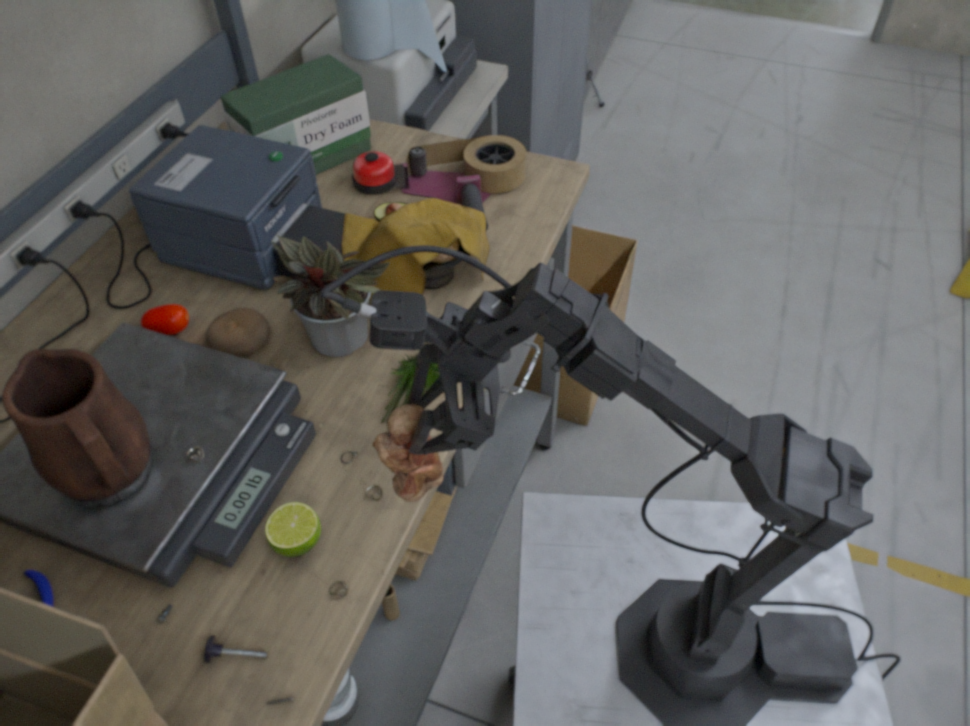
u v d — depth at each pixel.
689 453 2.204
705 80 3.476
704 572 1.162
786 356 2.431
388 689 1.562
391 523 1.054
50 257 1.377
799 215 2.868
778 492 0.737
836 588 1.143
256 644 0.950
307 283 1.166
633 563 1.172
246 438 1.091
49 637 0.670
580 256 2.359
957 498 2.100
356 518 1.059
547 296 0.662
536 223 1.452
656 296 2.608
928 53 3.601
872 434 2.237
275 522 1.007
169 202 1.263
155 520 0.995
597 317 0.676
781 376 2.379
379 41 1.679
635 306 2.579
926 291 2.606
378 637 1.631
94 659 0.669
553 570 1.167
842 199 2.924
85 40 1.328
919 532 2.036
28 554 1.031
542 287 0.666
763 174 3.029
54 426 0.885
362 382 1.212
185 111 1.541
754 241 2.779
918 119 3.257
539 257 1.392
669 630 1.022
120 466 0.925
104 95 1.396
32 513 1.004
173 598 0.989
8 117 1.230
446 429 0.706
